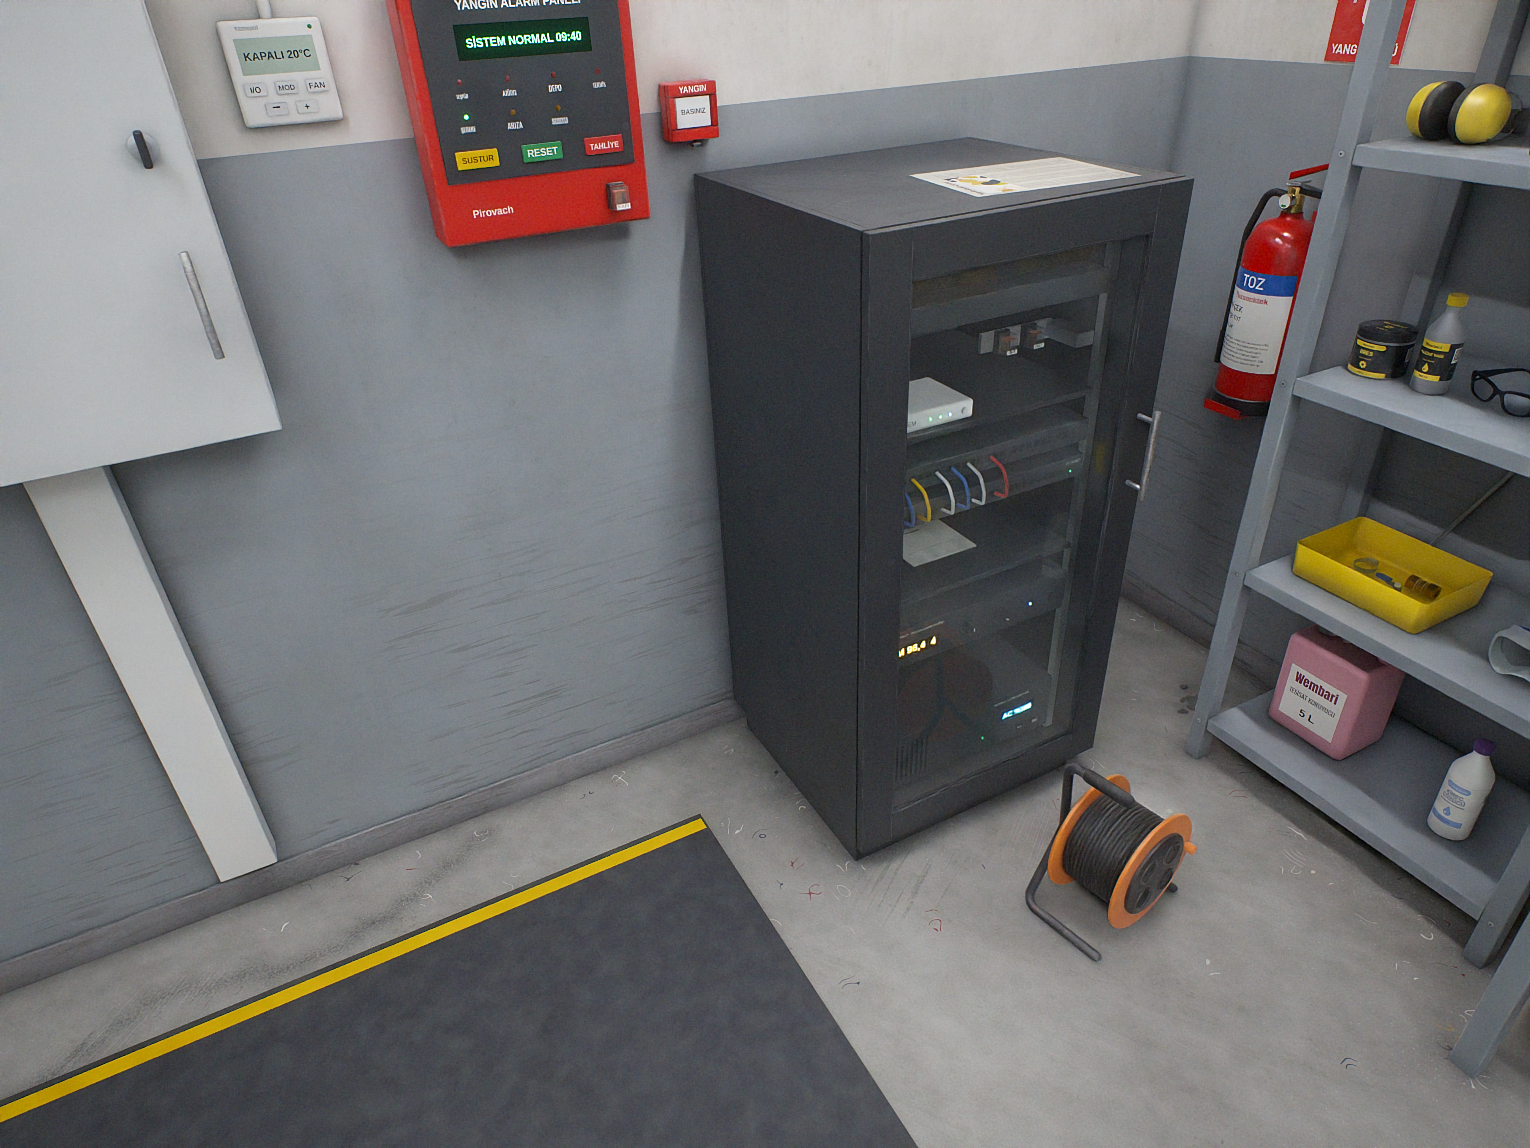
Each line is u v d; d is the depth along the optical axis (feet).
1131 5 6.554
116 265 4.110
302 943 6.141
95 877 5.877
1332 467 6.888
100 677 5.366
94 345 4.201
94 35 3.752
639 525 6.572
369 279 5.099
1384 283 6.217
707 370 6.283
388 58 4.700
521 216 5.049
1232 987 5.635
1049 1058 5.314
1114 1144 4.920
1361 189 6.180
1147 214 4.915
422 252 5.161
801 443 5.338
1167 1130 4.968
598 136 5.040
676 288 5.929
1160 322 5.316
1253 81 6.608
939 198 4.751
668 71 5.336
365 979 5.882
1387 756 6.622
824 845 6.657
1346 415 6.688
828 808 6.506
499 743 6.840
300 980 5.894
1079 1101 5.110
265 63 4.424
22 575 4.961
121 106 3.885
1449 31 5.515
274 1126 5.146
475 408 5.676
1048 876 6.361
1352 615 5.889
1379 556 6.398
